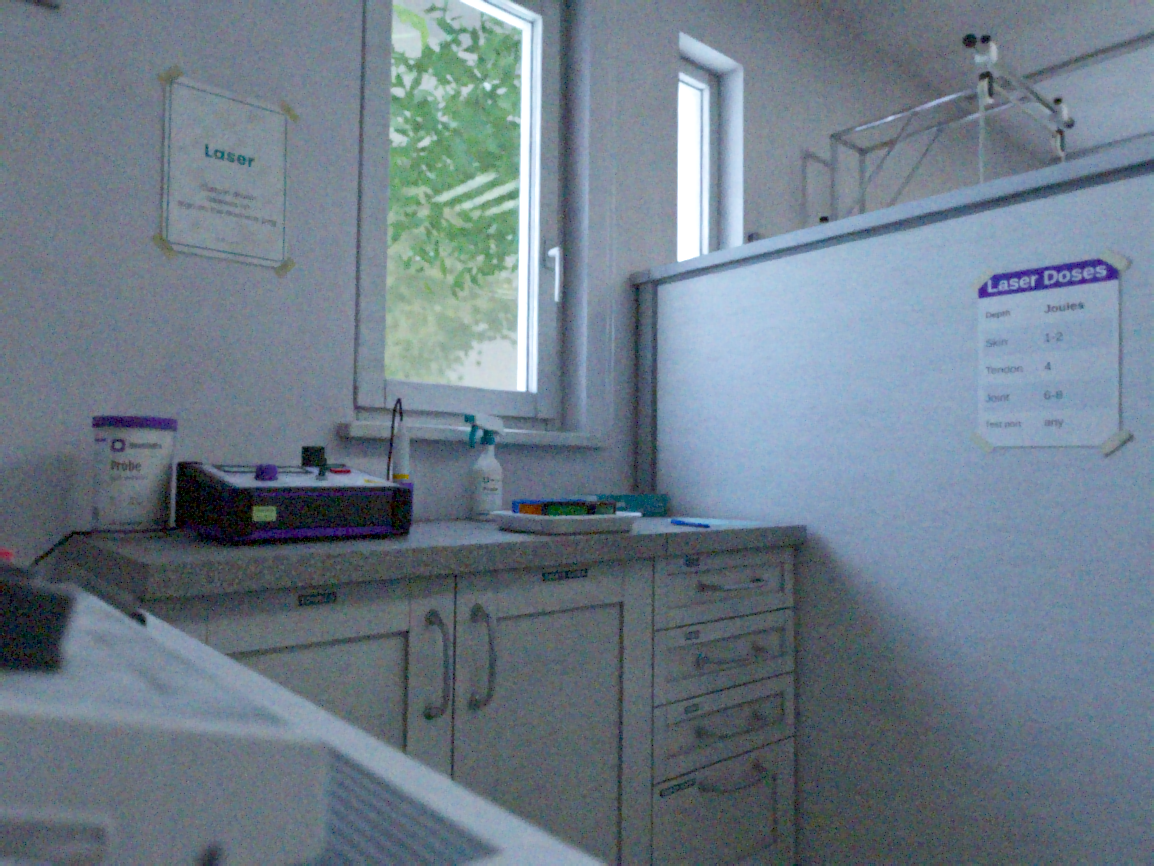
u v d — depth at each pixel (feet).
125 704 0.607
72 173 4.088
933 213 4.809
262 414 4.683
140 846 0.577
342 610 3.305
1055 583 4.255
